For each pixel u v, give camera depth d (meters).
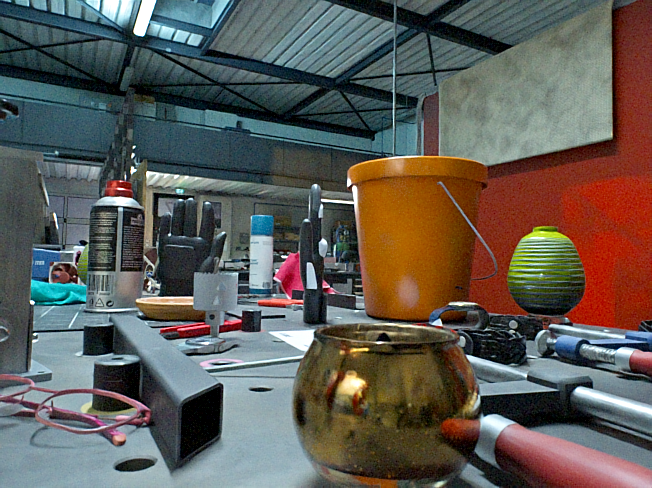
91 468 0.212
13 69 10.179
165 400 0.241
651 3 1.595
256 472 0.211
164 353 0.329
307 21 8.100
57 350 0.494
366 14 7.847
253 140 10.747
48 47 9.239
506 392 0.280
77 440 0.245
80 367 0.416
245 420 0.281
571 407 0.288
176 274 0.967
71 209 10.662
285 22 8.142
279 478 0.205
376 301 0.837
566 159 1.846
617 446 0.249
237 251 12.518
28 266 0.369
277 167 11.003
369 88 11.042
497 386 0.294
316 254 0.750
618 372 0.431
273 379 0.383
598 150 1.735
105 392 0.282
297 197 13.031
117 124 4.751
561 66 1.838
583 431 0.272
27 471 0.208
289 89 11.236
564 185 1.848
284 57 9.512
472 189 0.817
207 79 10.417
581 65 1.767
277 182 11.055
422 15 7.820
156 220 11.582
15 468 0.211
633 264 1.611
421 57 9.499
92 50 9.340
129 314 0.822
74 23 8.128
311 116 13.256
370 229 0.837
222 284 0.588
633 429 0.254
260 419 0.283
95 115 9.201
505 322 0.622
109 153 5.796
